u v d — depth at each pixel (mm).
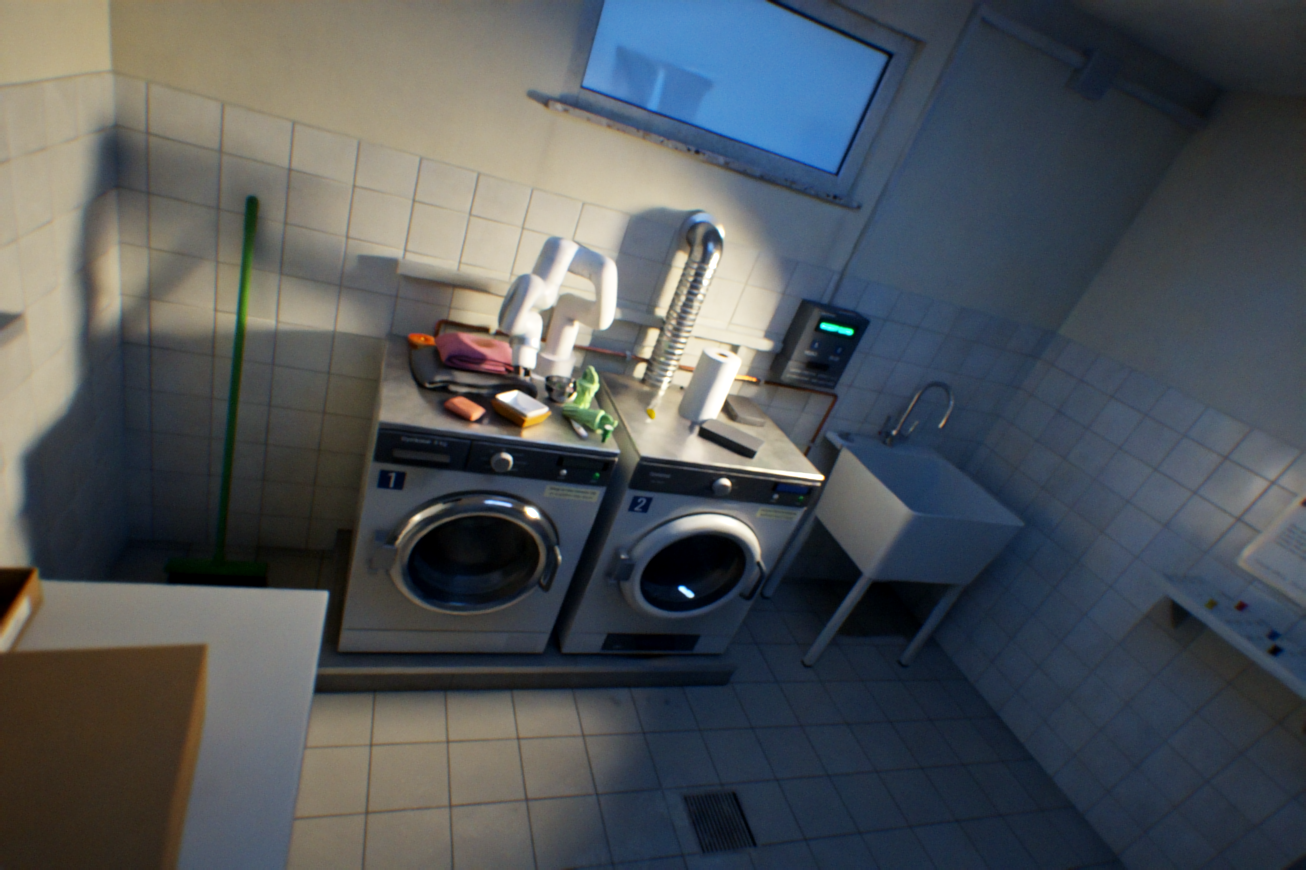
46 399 1503
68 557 1766
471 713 2069
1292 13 1640
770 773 2215
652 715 2277
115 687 760
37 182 1322
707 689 2460
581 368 2346
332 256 1932
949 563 2555
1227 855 2078
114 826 643
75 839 625
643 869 1808
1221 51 2044
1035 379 2902
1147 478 2441
